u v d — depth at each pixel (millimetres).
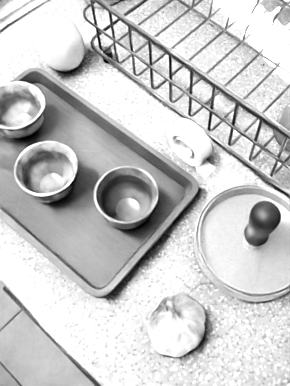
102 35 693
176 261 532
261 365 483
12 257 524
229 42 700
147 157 583
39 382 1266
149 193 541
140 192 551
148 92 647
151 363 478
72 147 590
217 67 675
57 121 608
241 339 495
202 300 512
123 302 507
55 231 535
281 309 512
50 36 606
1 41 677
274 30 717
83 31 695
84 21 705
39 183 556
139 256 510
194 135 550
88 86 646
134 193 553
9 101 595
